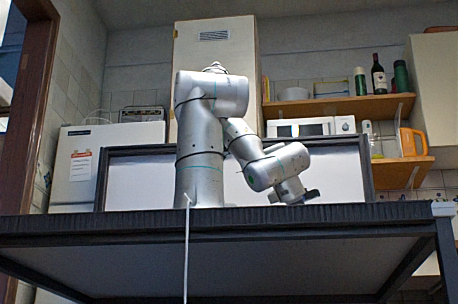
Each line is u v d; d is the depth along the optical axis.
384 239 1.346
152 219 1.220
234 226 1.193
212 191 1.330
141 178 2.455
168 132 2.635
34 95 2.620
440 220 1.172
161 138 2.631
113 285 1.947
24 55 2.732
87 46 3.344
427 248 1.291
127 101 3.480
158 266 1.650
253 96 2.653
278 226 1.191
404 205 1.156
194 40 2.847
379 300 2.008
